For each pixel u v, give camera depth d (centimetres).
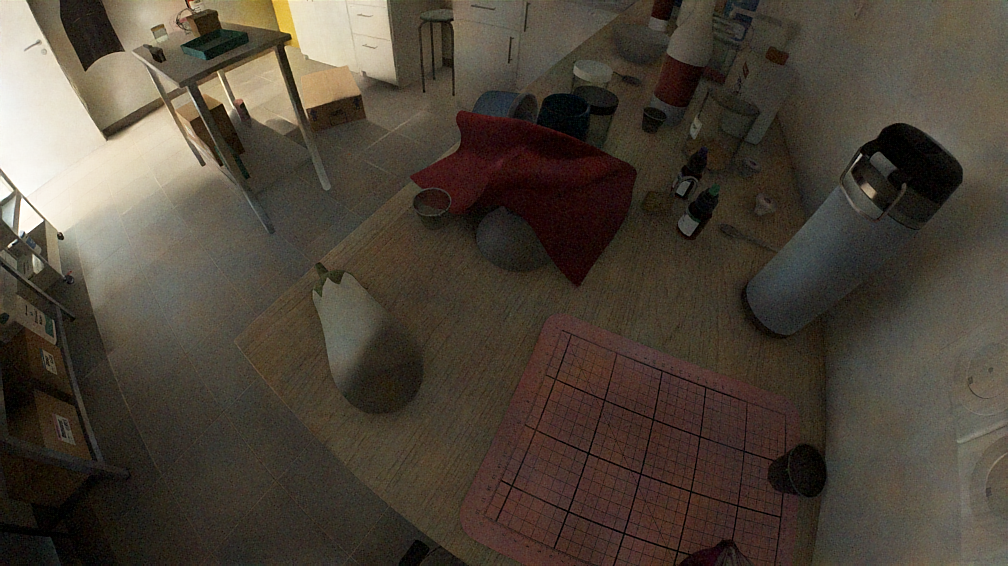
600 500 20.8
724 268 36.9
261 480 79.7
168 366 101.4
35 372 62.2
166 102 155.2
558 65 80.1
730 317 32.0
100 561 47.0
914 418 13.4
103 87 207.6
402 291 35.0
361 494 80.8
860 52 37.9
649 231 41.4
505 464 23.1
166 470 75.2
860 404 19.9
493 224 38.1
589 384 27.8
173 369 100.9
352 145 205.8
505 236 36.6
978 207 13.3
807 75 58.7
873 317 23.2
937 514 7.2
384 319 25.9
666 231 41.4
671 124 60.6
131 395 90.2
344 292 28.8
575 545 18.5
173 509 67.1
